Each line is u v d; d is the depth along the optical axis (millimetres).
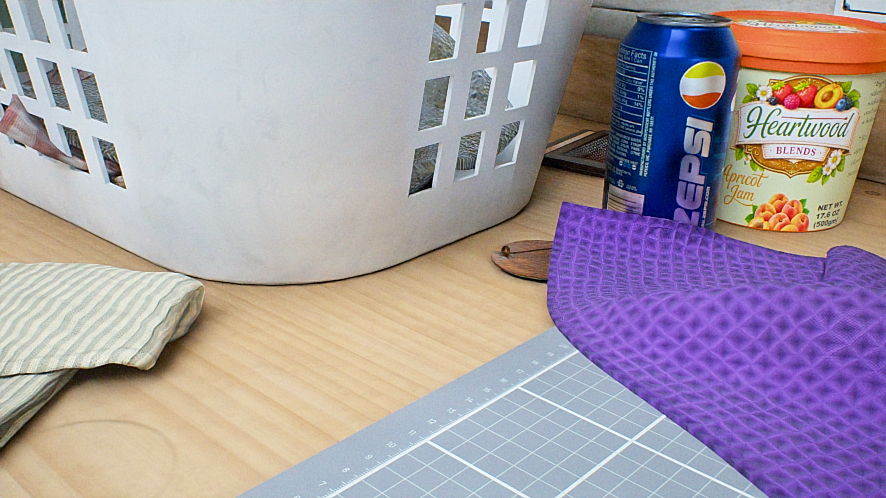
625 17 729
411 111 397
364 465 281
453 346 365
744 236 498
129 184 411
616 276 429
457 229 469
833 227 517
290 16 339
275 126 365
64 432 299
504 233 491
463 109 427
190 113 364
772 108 479
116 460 286
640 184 454
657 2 706
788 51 462
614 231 459
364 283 422
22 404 298
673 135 439
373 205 407
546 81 474
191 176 383
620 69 451
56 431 300
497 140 462
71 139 467
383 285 421
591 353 350
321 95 363
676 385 329
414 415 309
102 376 334
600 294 398
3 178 520
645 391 324
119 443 294
